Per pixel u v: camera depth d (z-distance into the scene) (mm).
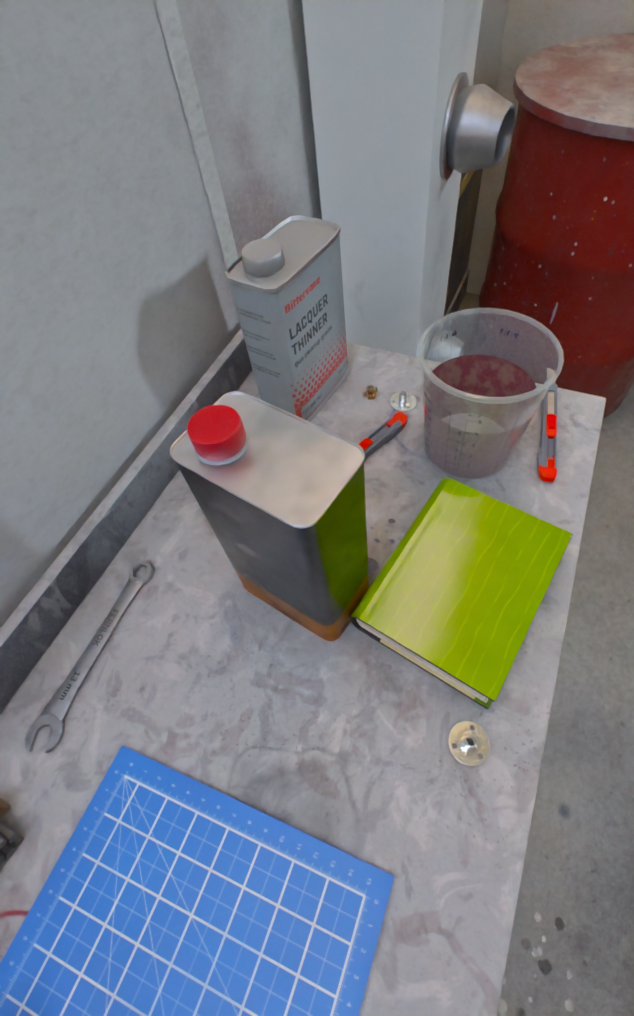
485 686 363
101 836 350
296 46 561
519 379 485
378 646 415
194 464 294
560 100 1071
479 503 452
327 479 281
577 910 987
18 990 307
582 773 1118
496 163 695
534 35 1439
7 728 399
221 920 319
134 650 429
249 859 337
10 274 339
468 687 377
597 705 1195
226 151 504
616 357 1431
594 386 1528
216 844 343
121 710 401
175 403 545
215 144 486
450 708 384
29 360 370
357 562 368
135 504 488
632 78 1111
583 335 1379
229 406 293
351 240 735
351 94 590
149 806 359
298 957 307
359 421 561
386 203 696
